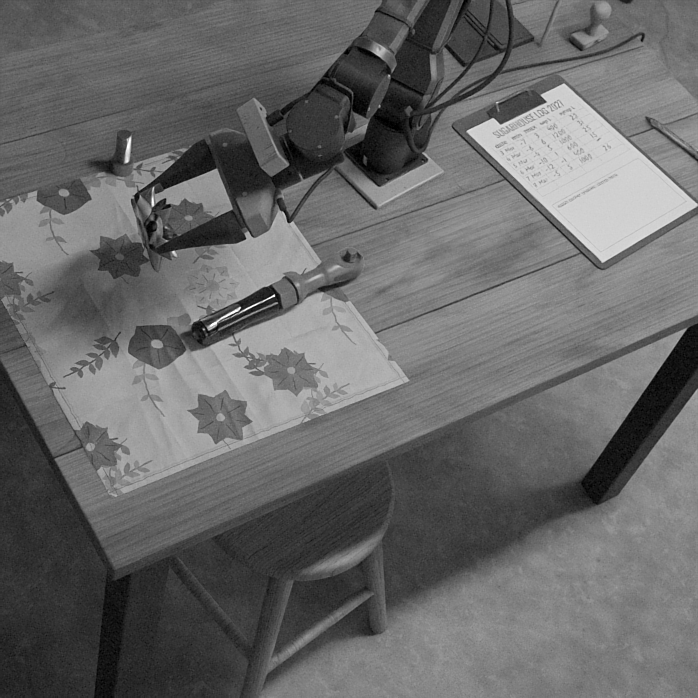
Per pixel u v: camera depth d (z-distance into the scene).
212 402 1.552
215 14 1.946
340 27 1.982
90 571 2.218
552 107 1.961
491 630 2.297
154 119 1.799
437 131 1.892
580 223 1.832
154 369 1.563
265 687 2.159
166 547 1.436
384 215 1.778
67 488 1.461
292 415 1.563
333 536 1.835
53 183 1.699
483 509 2.437
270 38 1.938
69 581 2.200
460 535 2.396
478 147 1.885
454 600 2.317
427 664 2.237
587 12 2.118
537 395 2.615
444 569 2.349
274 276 1.679
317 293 1.677
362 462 1.549
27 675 2.095
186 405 1.542
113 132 1.771
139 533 1.437
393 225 1.771
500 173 1.864
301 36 1.954
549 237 1.813
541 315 1.729
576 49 2.059
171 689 2.127
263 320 1.636
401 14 1.465
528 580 2.369
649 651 2.333
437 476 2.460
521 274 1.764
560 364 1.687
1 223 1.645
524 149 1.897
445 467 2.475
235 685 2.151
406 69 1.685
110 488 1.461
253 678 1.988
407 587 2.314
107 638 1.751
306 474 1.520
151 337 1.589
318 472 1.525
